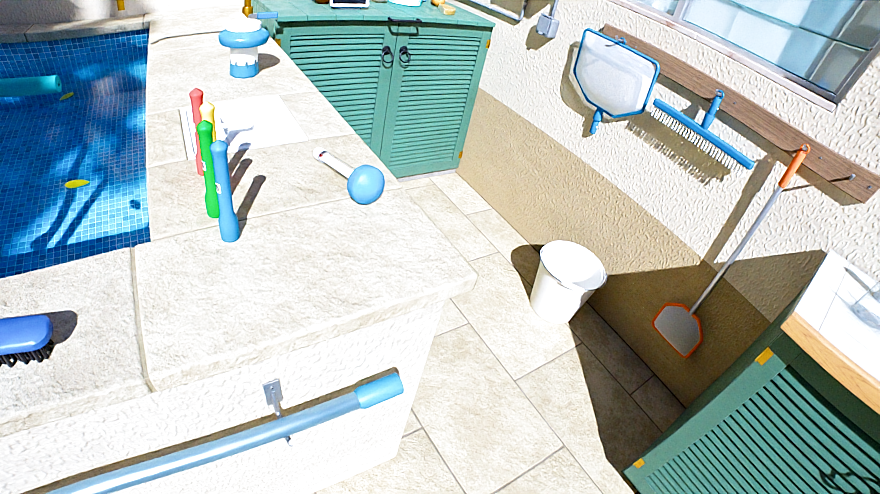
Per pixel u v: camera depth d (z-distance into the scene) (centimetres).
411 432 129.3
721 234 127.5
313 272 62.4
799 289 105.4
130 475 50.5
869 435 59.1
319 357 65.2
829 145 90.5
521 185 210.2
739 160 110.9
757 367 77.6
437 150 232.0
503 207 225.8
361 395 70.5
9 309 44.5
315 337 56.2
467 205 230.3
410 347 78.9
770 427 75.9
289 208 72.9
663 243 149.2
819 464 67.0
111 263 55.1
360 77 179.5
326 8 158.4
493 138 219.5
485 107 218.7
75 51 145.9
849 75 90.9
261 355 52.5
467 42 195.0
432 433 130.0
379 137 205.3
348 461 104.1
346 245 68.1
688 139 125.0
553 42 170.0
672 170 139.2
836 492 65.0
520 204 214.0
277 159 83.5
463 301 176.6
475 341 161.7
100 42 150.2
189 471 67.6
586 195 176.8
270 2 157.6
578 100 167.8
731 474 86.1
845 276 83.6
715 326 135.1
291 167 82.1
